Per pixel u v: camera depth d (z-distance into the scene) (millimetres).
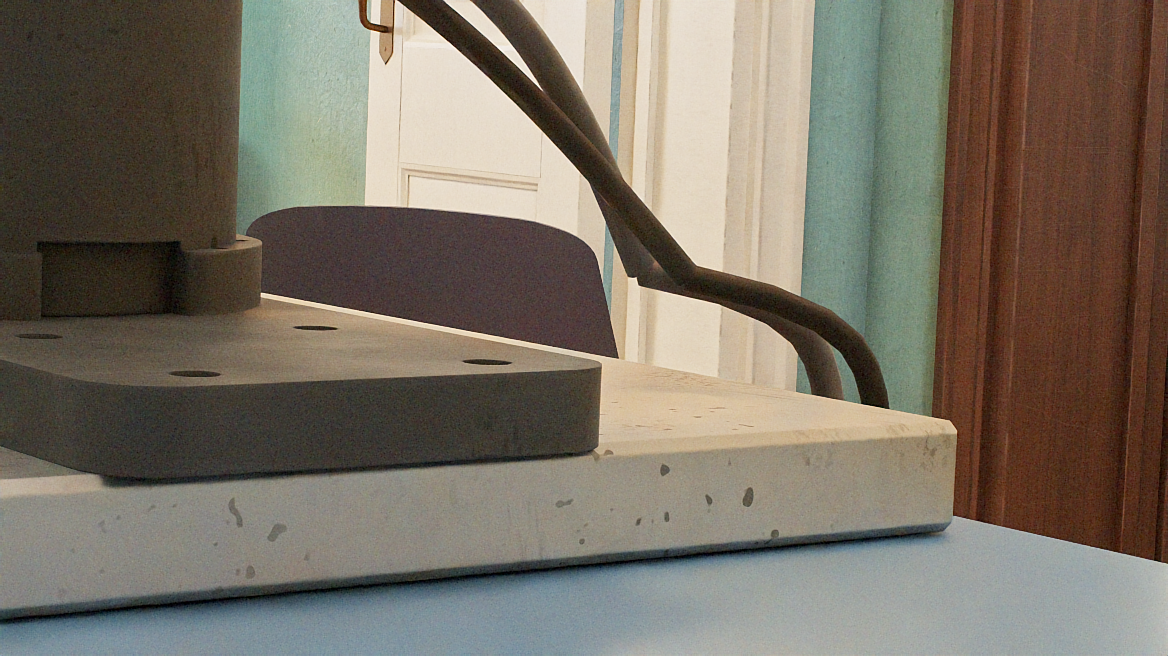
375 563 327
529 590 332
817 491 367
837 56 3206
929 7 3175
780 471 363
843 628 317
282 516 319
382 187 3649
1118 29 3131
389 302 2549
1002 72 3069
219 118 389
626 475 348
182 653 290
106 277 377
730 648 304
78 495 304
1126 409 3191
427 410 324
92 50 370
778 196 3151
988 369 3102
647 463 350
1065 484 3154
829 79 3202
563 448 336
